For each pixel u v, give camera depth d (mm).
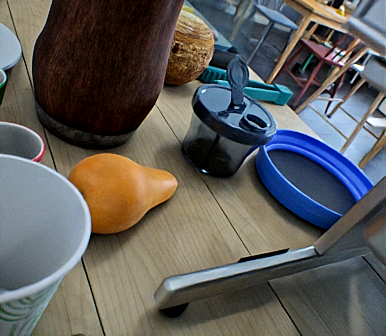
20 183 185
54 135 369
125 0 281
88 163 271
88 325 240
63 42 305
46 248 201
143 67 322
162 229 331
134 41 302
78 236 169
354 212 303
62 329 231
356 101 4020
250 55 3714
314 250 332
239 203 408
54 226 192
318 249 330
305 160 552
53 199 186
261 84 675
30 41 497
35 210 194
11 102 382
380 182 286
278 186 429
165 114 493
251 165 482
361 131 3290
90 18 290
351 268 400
